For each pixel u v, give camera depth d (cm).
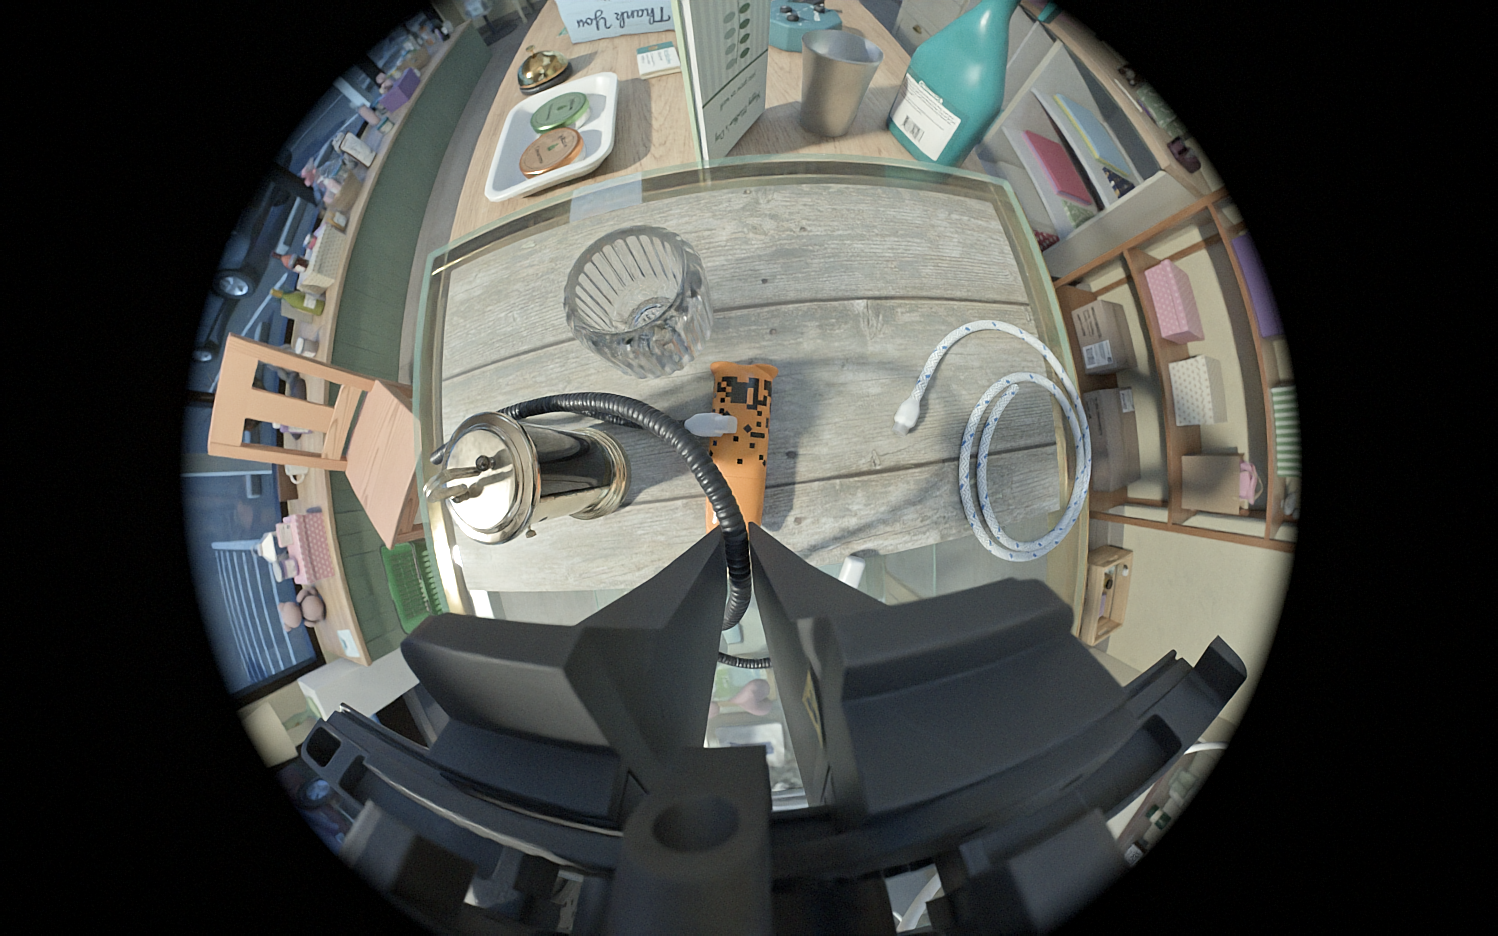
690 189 21.5
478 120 115.1
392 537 73.8
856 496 20.4
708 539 9.1
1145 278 60.0
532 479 10.7
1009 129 77.8
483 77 113.9
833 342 20.3
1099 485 100.3
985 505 19.7
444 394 20.6
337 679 64.1
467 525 10.7
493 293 20.4
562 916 8.1
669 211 20.2
